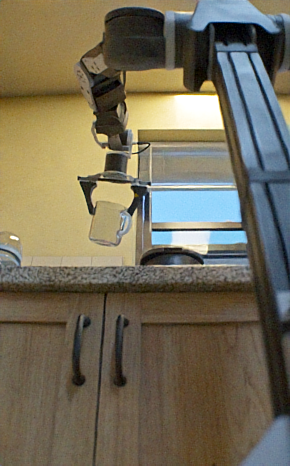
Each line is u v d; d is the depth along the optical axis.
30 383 0.629
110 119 0.971
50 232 1.640
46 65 2.182
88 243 1.601
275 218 0.397
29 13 1.961
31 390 0.621
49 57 2.148
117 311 0.706
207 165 2.036
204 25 0.618
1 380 0.631
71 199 1.758
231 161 0.521
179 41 0.659
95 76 0.877
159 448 0.563
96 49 0.773
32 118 2.164
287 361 0.291
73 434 0.570
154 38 0.657
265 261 0.360
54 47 2.106
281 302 0.323
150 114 2.163
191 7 1.950
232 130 0.508
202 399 0.611
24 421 0.588
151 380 0.633
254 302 0.713
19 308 0.710
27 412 0.598
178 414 0.596
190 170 2.014
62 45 2.099
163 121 2.119
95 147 1.986
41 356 0.660
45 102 2.264
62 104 2.245
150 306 0.712
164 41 0.659
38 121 2.143
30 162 1.924
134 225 1.743
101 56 0.763
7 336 0.683
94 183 1.044
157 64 0.694
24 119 2.160
